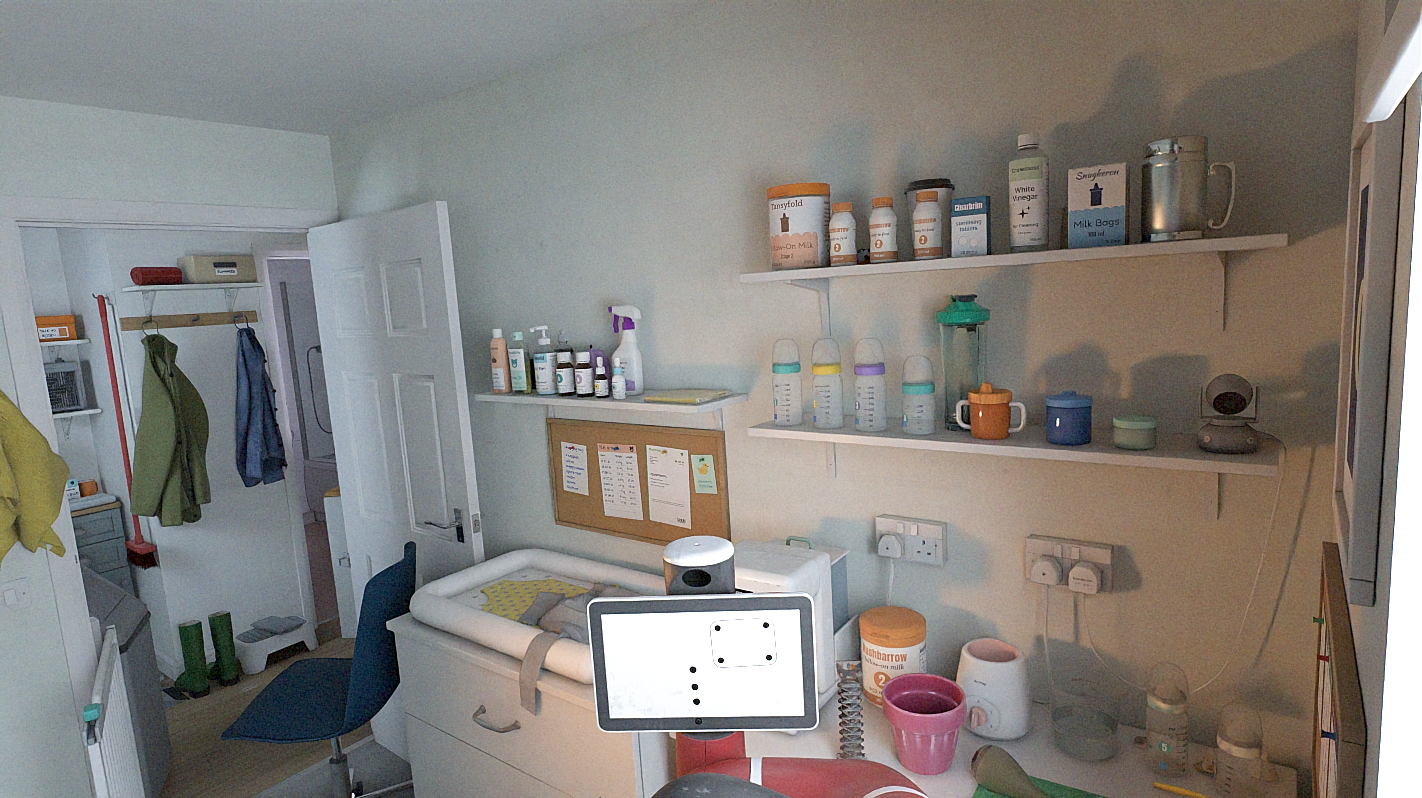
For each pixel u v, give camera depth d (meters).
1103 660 1.439
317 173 2.771
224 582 3.798
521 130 2.180
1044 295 1.407
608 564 2.124
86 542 3.654
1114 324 1.345
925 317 1.549
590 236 2.078
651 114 1.892
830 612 1.533
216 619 3.511
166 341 3.473
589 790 1.615
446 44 1.899
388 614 2.183
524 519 2.436
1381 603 0.588
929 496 1.600
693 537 0.902
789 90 1.656
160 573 3.592
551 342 2.236
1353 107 1.116
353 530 2.872
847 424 1.575
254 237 3.853
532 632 1.718
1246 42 1.179
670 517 2.033
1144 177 1.159
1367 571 0.625
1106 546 1.393
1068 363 1.399
